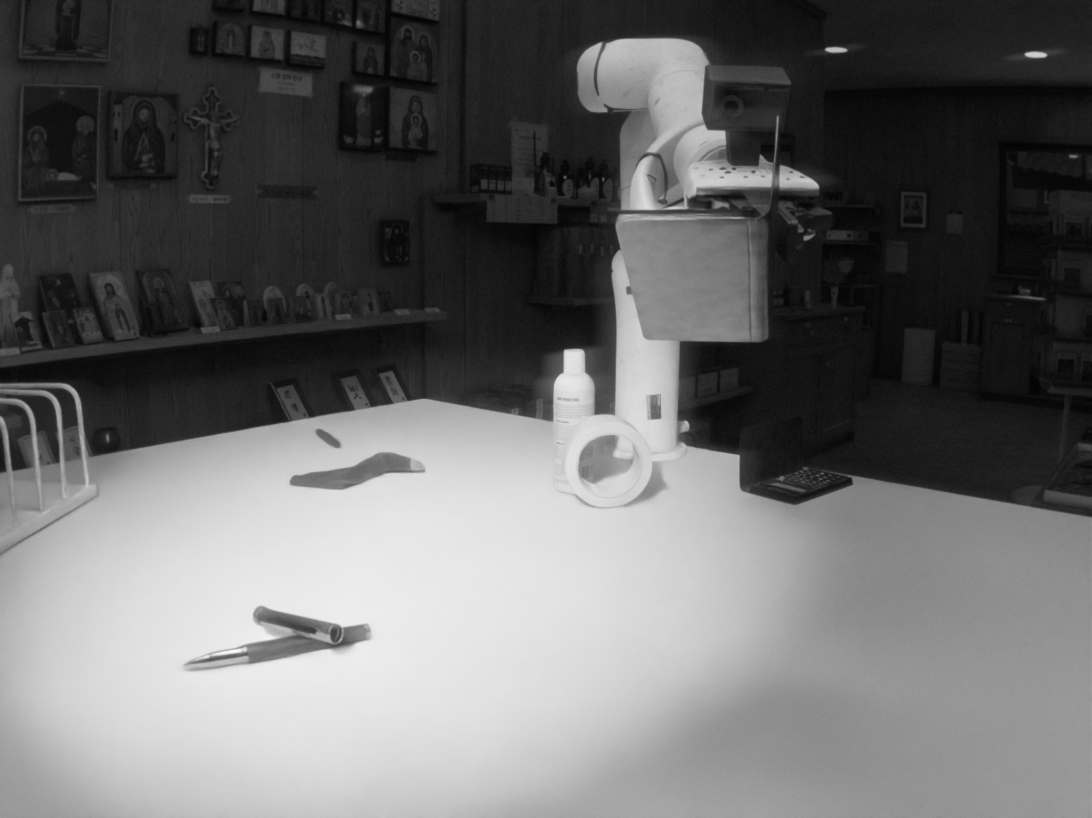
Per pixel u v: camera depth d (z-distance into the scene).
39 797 0.423
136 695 0.559
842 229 8.036
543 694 0.596
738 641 0.679
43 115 1.871
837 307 4.942
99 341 1.940
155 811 0.431
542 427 1.494
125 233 2.136
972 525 0.953
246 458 1.252
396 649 0.661
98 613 0.689
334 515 0.994
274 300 2.349
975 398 6.841
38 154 1.881
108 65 2.006
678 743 0.531
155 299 2.147
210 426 2.421
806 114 5.090
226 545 0.880
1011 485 4.200
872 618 0.713
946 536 0.918
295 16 2.402
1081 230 3.489
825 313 4.618
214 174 2.286
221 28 2.222
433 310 2.753
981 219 7.131
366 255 2.780
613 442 1.338
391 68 2.705
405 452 1.306
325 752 0.511
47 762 0.460
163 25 2.104
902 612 0.722
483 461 1.257
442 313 2.764
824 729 0.540
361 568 0.831
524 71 3.189
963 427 5.667
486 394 3.174
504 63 3.103
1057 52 5.308
